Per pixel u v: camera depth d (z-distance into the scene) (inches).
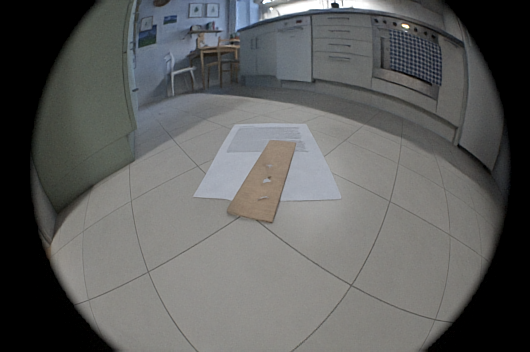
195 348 2.74
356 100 47.74
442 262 4.32
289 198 11.38
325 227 9.15
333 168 14.41
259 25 55.48
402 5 18.96
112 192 11.07
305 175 13.58
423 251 5.88
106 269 4.51
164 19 56.09
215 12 78.39
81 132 8.33
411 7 16.03
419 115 32.32
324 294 5.62
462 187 9.55
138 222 8.74
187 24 71.48
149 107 62.42
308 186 12.41
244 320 4.63
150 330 2.66
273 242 8.48
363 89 43.95
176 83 92.50
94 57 5.58
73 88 4.77
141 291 4.57
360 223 9.07
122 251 6.30
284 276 6.70
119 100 11.78
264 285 6.29
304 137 20.10
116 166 14.33
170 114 37.17
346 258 7.18
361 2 32.64
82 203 8.55
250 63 71.24
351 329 3.60
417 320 2.09
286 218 9.93
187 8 61.79
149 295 4.57
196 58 93.43
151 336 2.33
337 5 34.02
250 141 19.27
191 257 7.31
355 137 20.68
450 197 8.97
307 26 42.07
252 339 3.75
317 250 7.87
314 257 7.51
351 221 9.31
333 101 43.39
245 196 11.40
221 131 22.61
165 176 13.66
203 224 9.40
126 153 15.15
